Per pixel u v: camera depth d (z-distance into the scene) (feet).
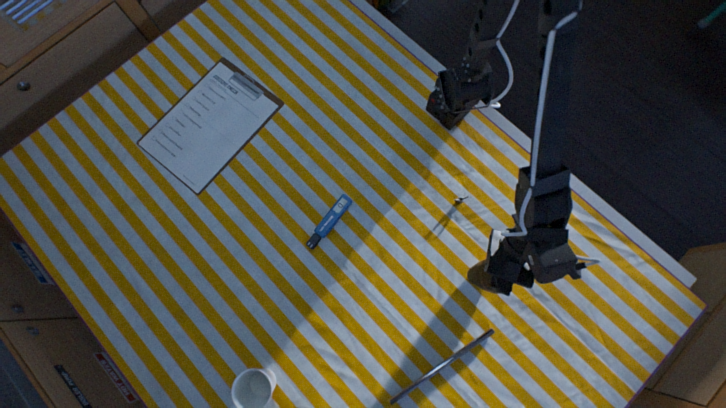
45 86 3.221
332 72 3.203
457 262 2.781
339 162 3.000
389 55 3.229
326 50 3.258
